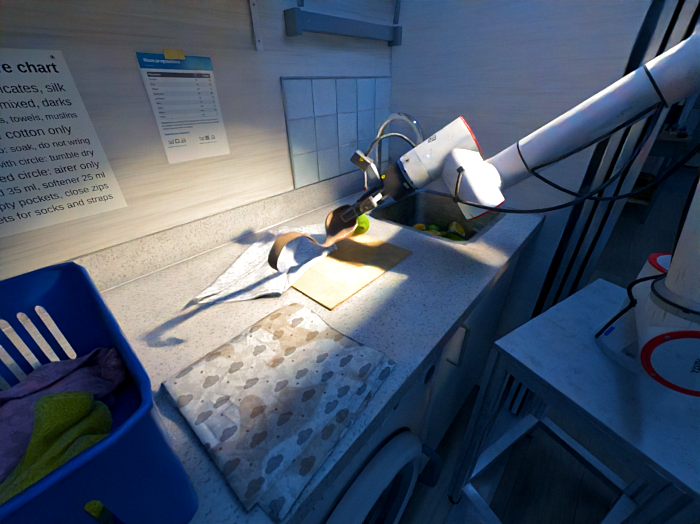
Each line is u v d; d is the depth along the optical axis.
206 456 0.355
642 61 0.667
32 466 0.278
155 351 0.499
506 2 0.818
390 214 1.087
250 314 0.573
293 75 0.833
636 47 1.256
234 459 0.343
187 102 0.662
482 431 0.793
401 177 0.603
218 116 0.720
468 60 0.934
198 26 0.634
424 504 1.042
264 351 0.478
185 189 0.721
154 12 0.575
